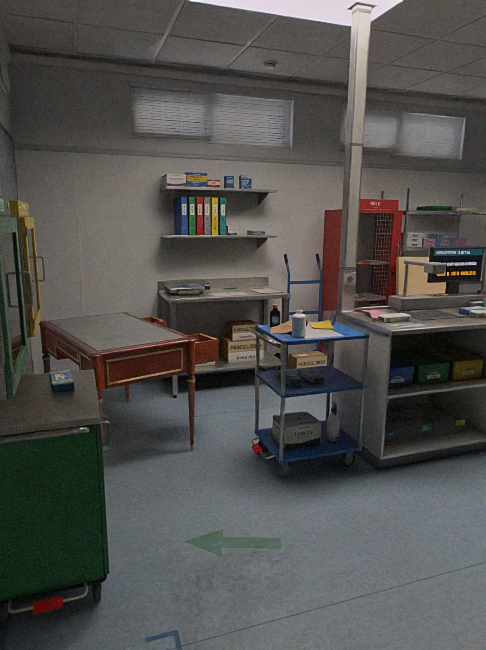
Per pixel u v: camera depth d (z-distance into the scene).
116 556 2.184
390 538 2.329
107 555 1.853
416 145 5.025
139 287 4.365
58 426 1.690
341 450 2.911
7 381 1.590
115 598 1.943
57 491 1.737
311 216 4.772
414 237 4.753
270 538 2.318
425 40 3.427
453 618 1.862
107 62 3.914
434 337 3.585
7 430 1.637
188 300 3.969
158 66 4.043
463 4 2.854
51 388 2.009
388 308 3.375
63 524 1.769
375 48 3.595
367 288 4.644
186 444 3.280
